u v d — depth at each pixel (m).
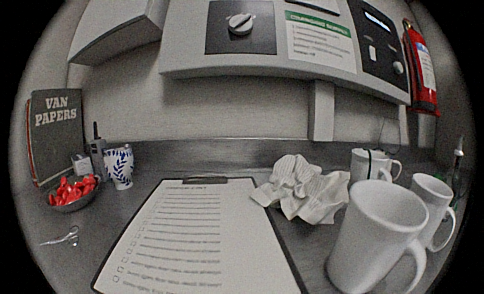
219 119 0.391
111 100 0.360
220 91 0.373
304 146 0.401
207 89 0.370
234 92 0.374
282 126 0.399
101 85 0.342
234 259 0.144
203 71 0.307
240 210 0.238
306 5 0.232
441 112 0.312
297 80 0.367
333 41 0.259
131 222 0.179
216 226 0.199
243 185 0.327
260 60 0.278
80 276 0.056
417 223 0.058
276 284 0.109
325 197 0.244
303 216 0.192
